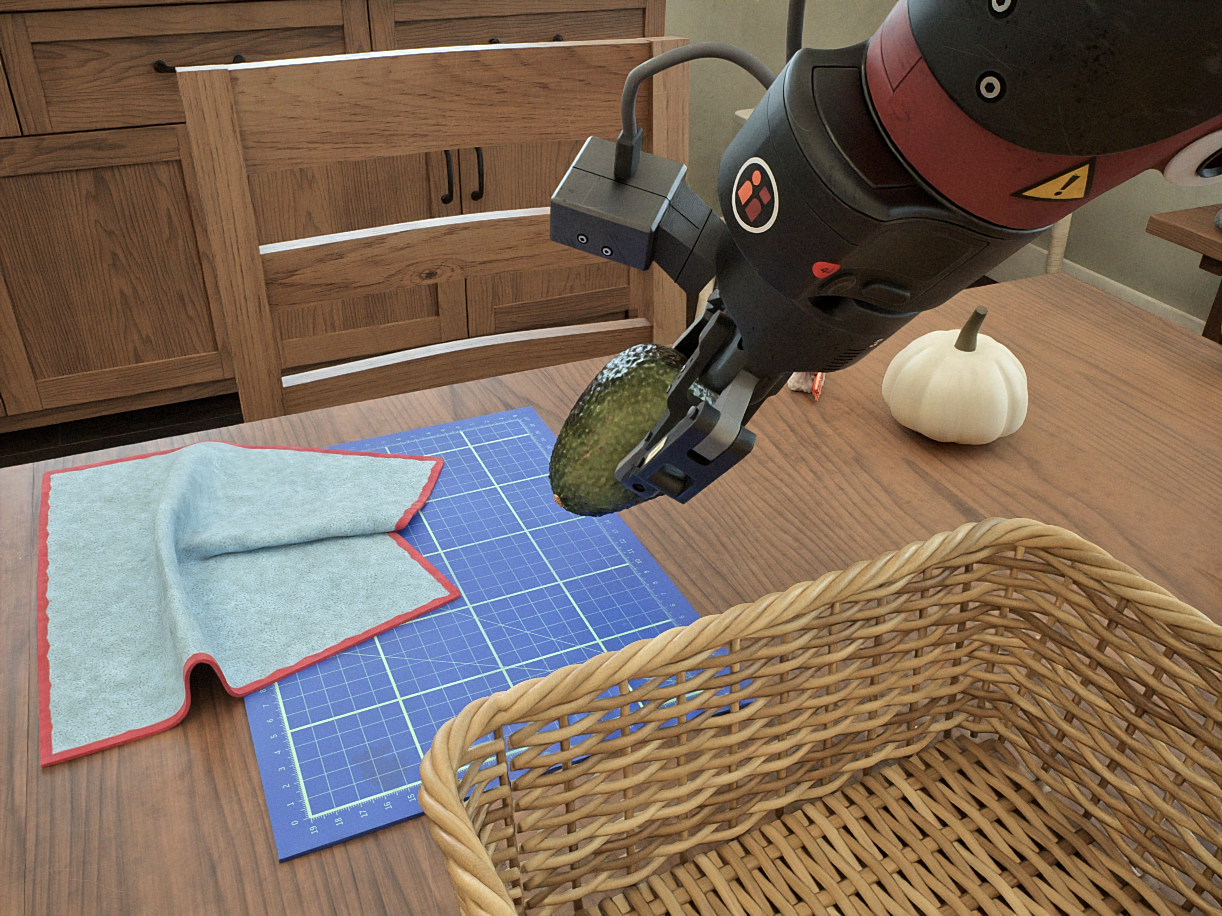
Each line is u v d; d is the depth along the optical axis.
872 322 0.363
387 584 0.539
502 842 0.411
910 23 0.286
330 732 0.455
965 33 0.269
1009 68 0.263
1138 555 0.578
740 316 0.386
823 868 0.397
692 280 0.411
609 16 2.043
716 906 0.382
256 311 0.811
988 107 0.273
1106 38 0.246
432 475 0.628
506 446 0.663
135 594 0.532
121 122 1.775
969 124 0.283
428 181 2.057
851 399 0.728
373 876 0.396
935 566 0.410
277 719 0.461
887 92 0.301
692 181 2.859
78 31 1.684
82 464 0.641
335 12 1.828
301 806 0.421
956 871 0.395
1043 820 0.417
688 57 0.364
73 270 1.867
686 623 0.520
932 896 0.387
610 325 0.959
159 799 0.426
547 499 0.612
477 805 0.335
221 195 0.767
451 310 2.209
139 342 1.979
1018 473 0.649
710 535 0.588
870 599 0.394
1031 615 0.426
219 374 2.068
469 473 0.635
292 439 0.670
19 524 0.587
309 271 0.824
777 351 0.386
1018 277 2.859
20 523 0.587
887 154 0.302
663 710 0.363
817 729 0.464
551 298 2.297
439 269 0.879
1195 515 0.613
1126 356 0.794
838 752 0.418
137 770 0.438
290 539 0.560
